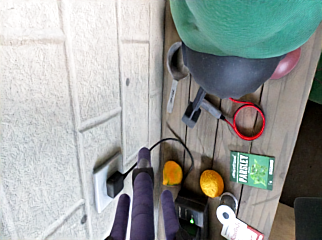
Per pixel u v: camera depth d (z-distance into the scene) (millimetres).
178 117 580
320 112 1018
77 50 294
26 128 245
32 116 249
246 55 68
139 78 465
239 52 68
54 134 282
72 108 304
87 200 371
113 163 409
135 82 453
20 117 236
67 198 325
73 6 276
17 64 224
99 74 344
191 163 597
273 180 479
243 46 54
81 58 303
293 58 353
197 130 557
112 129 404
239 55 73
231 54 76
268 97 438
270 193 491
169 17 514
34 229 279
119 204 174
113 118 401
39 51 243
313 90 870
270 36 55
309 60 383
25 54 229
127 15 386
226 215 531
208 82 126
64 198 319
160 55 544
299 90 404
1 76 211
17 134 236
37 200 276
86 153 347
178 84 551
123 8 372
